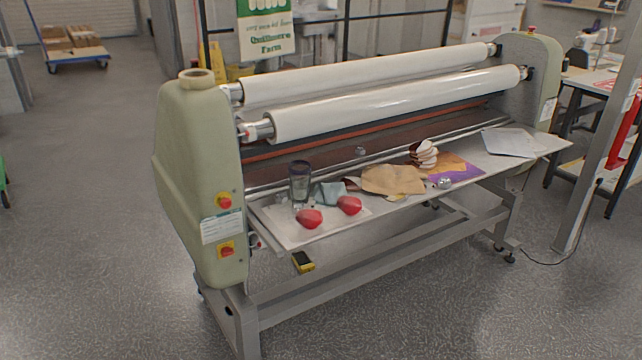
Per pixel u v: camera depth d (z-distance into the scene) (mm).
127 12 7754
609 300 2455
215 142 1360
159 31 5652
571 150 4163
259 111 1837
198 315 2291
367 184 1685
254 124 1500
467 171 1855
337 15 5592
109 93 5260
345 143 2076
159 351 2092
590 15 5967
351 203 1507
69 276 2521
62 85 5478
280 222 1504
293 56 6109
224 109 1357
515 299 2445
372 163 1923
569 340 2206
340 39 7462
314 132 1612
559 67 2244
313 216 1436
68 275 2528
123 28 7833
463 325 2274
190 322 2249
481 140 2142
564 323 2302
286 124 1524
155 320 2255
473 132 2238
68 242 2789
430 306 2384
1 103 4541
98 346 2109
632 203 3358
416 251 2230
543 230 3023
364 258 2515
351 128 1924
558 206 3296
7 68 4435
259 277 2551
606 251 2837
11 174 3522
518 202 2581
